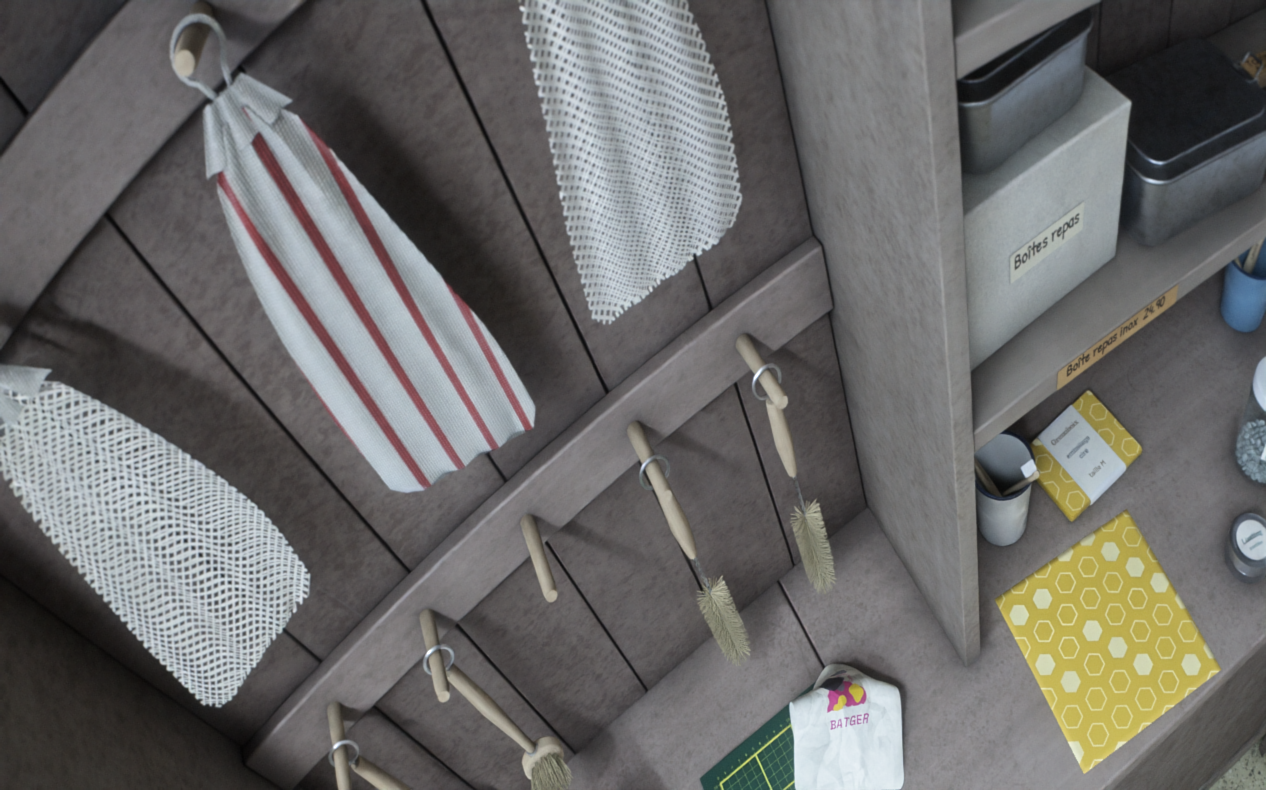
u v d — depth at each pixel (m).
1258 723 1.543
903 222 0.517
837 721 0.886
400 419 0.504
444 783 0.872
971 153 0.535
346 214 0.393
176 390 0.436
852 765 0.906
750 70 0.552
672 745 0.973
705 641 1.004
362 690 0.692
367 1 0.372
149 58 0.300
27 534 0.409
